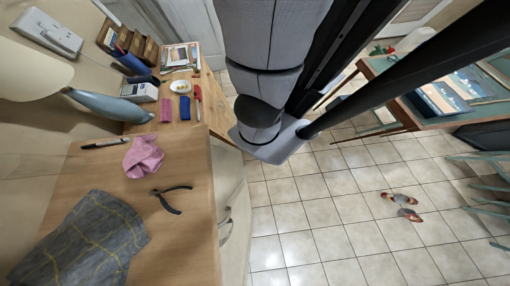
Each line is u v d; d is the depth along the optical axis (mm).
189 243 223
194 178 265
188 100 451
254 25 65
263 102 165
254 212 994
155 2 896
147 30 1095
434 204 971
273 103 155
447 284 805
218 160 435
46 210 252
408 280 817
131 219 235
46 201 257
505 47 75
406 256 862
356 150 1152
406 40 1480
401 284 811
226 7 63
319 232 930
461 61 86
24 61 191
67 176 276
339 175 1075
